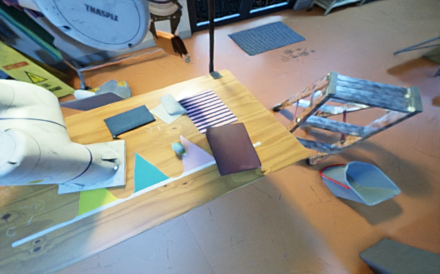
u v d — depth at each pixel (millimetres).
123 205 514
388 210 1189
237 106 683
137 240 1091
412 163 1344
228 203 1197
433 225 1150
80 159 411
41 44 1110
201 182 547
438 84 1721
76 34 155
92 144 585
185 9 1681
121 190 533
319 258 1060
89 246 467
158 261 1044
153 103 684
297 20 2185
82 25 150
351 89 737
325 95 725
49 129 371
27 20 1111
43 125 365
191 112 664
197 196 528
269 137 622
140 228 487
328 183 1220
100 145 553
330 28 2118
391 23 2180
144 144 604
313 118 920
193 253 1064
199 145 605
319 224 1144
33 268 444
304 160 1345
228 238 1102
